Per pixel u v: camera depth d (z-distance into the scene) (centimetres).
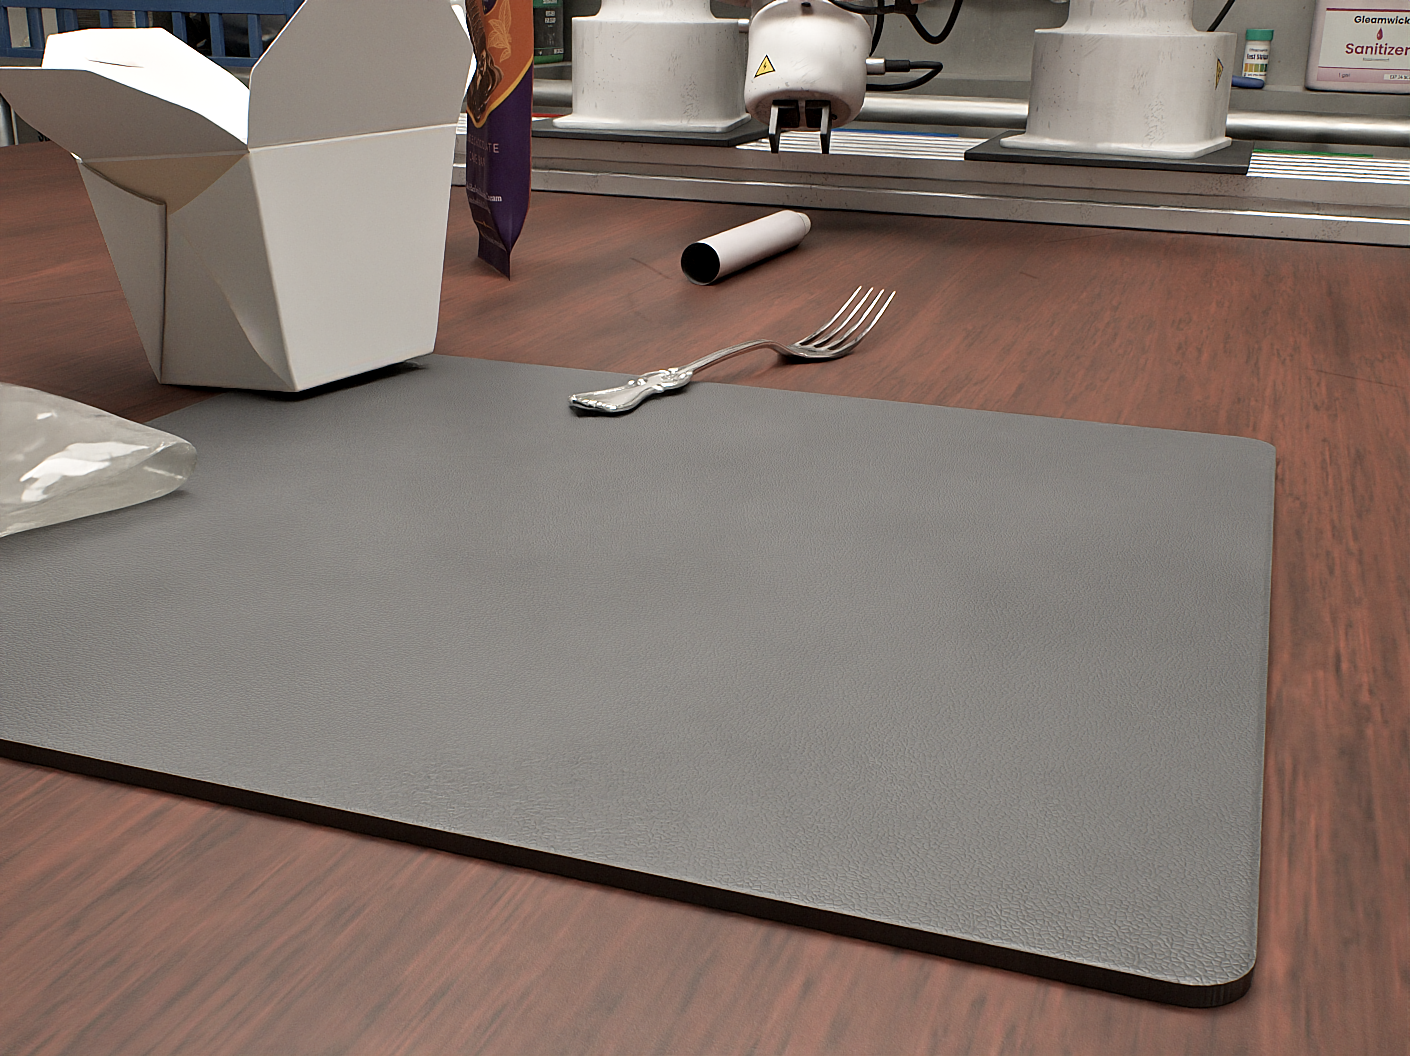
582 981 24.8
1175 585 40.7
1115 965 24.8
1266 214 100.4
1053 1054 23.3
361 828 29.0
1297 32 223.2
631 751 31.4
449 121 58.9
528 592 39.4
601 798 29.6
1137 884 27.0
